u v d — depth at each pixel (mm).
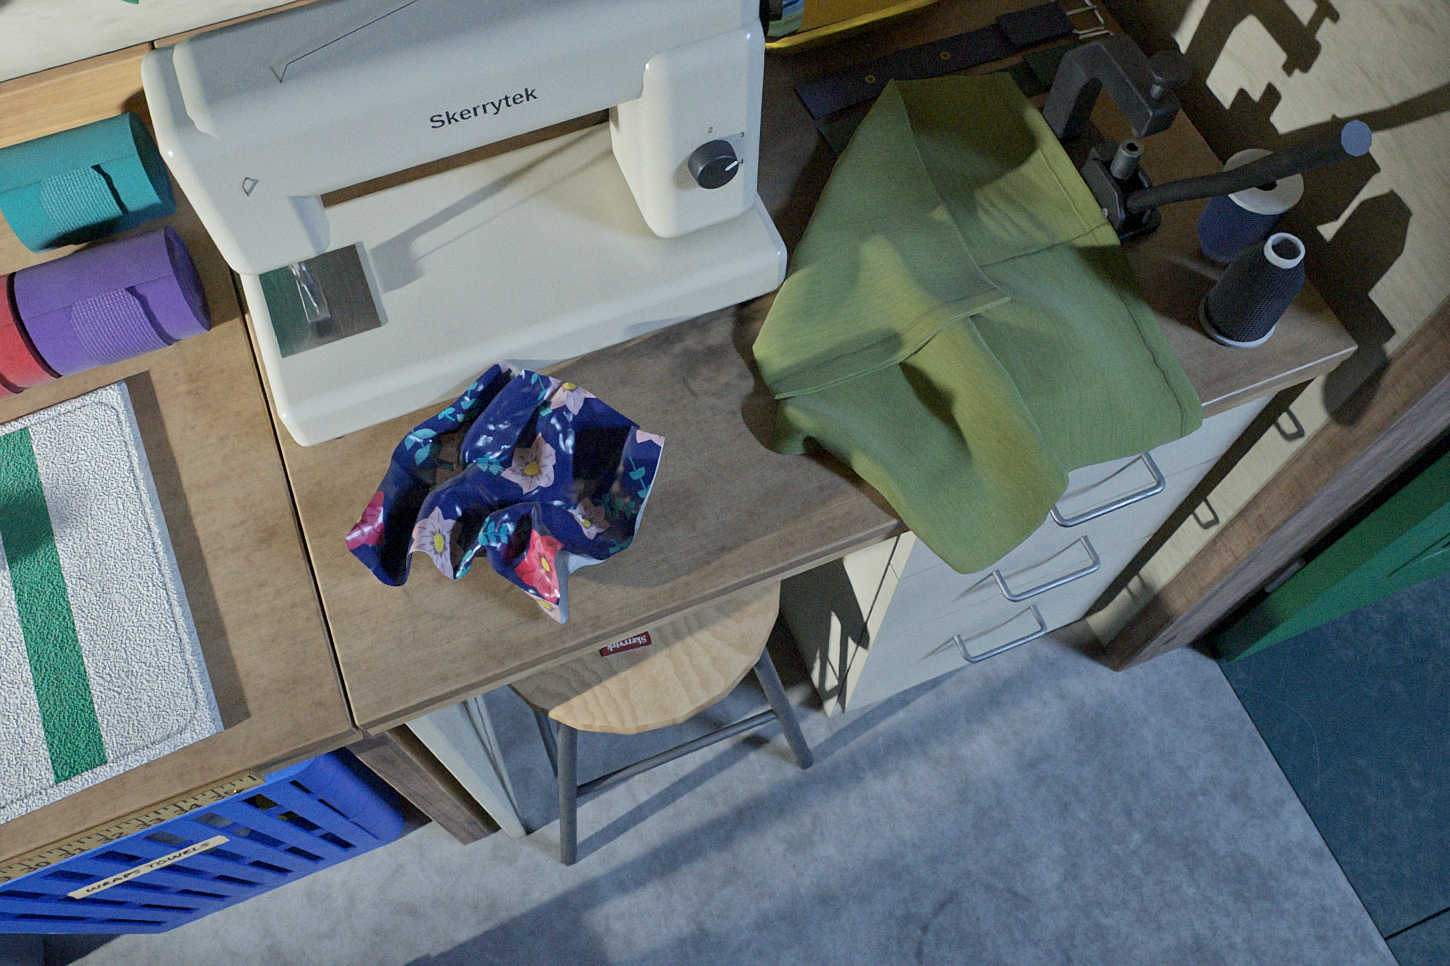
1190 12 1040
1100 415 879
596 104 745
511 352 863
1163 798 1561
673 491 869
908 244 948
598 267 883
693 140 792
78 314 855
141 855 1096
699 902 1504
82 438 882
